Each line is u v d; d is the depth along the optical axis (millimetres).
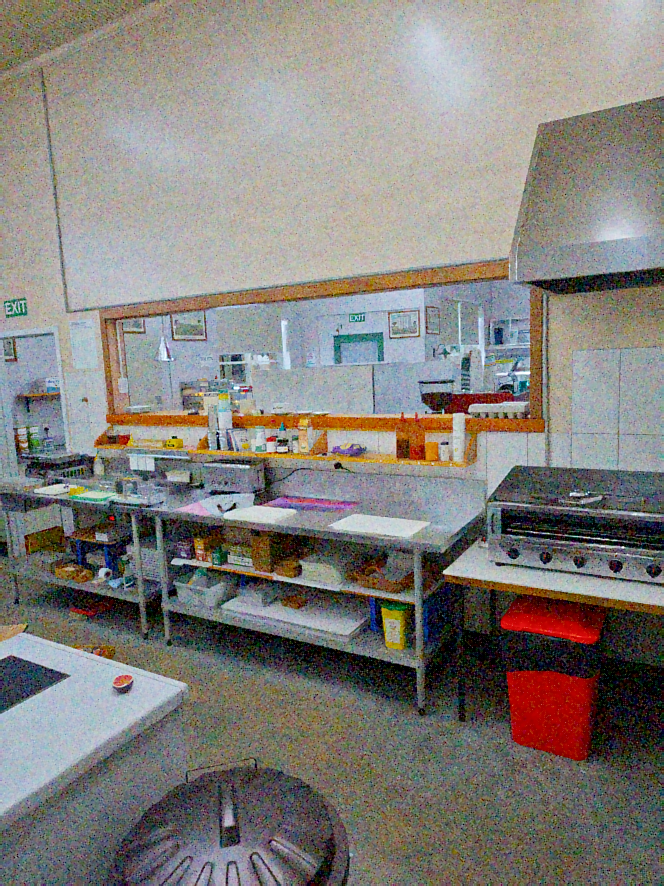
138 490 3764
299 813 1381
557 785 2447
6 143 4944
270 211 3772
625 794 2381
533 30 2889
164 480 4242
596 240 2173
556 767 2553
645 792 2387
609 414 2959
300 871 1241
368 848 2177
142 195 4285
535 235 2317
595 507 2587
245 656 3640
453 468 3404
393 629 3023
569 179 2406
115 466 4770
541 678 2589
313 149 3562
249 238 3880
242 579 3797
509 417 3178
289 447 3951
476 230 3158
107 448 4561
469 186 3143
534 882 2007
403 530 2934
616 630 3094
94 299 4687
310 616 3370
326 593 3689
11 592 4879
